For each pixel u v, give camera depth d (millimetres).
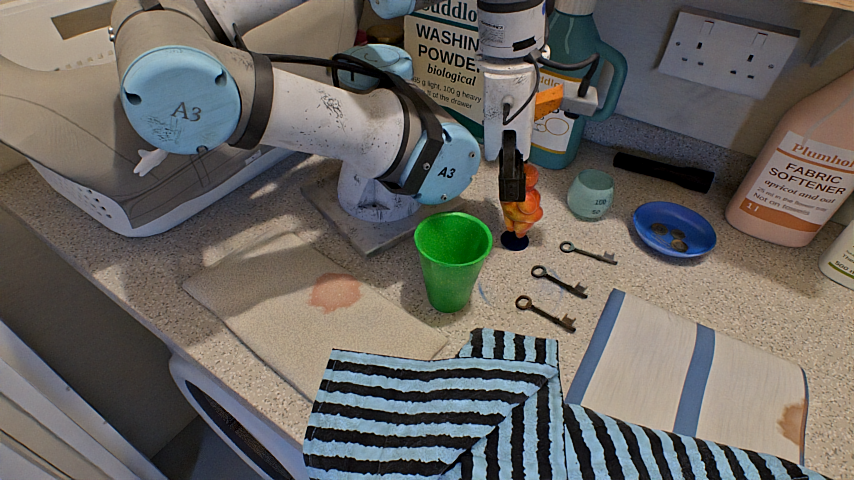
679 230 662
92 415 848
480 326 541
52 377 751
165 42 310
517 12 405
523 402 447
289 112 375
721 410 468
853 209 670
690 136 748
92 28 742
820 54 571
